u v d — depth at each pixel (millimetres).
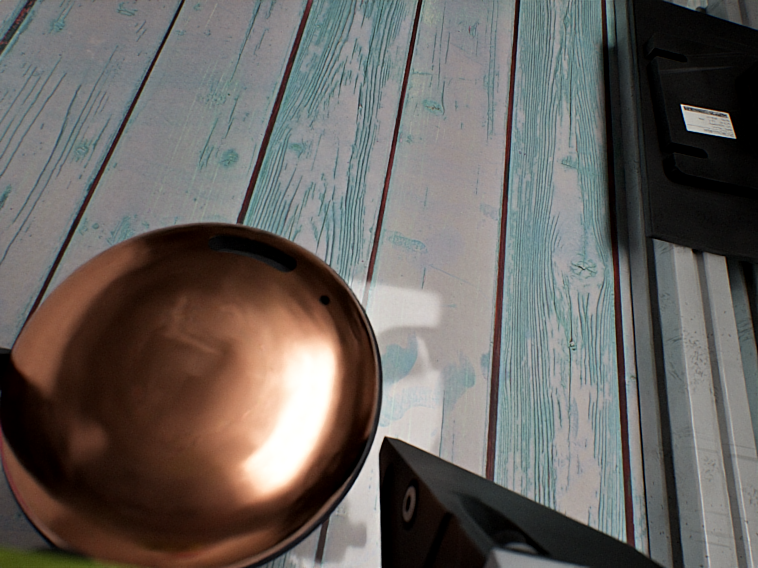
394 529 90
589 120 388
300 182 311
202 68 329
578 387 297
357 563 237
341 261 296
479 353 292
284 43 352
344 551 238
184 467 83
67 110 296
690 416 261
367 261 300
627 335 319
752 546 240
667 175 316
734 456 257
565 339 308
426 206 325
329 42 362
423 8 397
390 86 358
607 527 269
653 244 331
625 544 74
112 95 306
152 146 299
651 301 313
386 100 352
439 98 364
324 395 93
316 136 327
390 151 336
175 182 293
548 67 402
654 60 347
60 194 275
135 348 89
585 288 326
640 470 286
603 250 342
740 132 333
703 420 261
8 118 286
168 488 82
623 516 273
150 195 286
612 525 270
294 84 340
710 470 251
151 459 83
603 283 331
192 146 305
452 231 321
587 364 305
